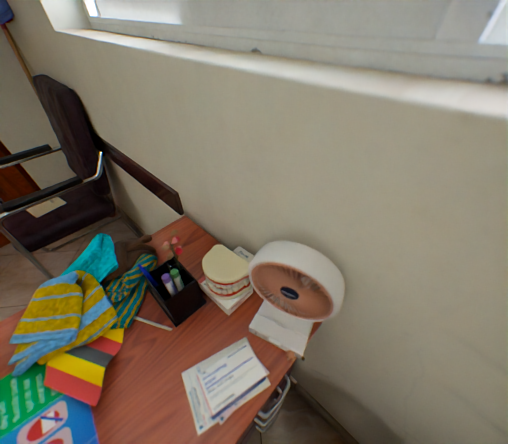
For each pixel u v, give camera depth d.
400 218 0.299
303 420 0.974
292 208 0.434
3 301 1.370
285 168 0.393
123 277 0.591
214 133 0.478
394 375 0.486
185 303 0.517
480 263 0.263
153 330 0.525
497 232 0.237
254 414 0.417
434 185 0.253
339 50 0.352
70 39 0.746
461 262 0.276
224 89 0.394
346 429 0.875
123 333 0.520
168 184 0.816
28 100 1.423
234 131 0.433
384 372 0.505
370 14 0.312
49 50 0.959
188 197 0.751
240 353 0.455
